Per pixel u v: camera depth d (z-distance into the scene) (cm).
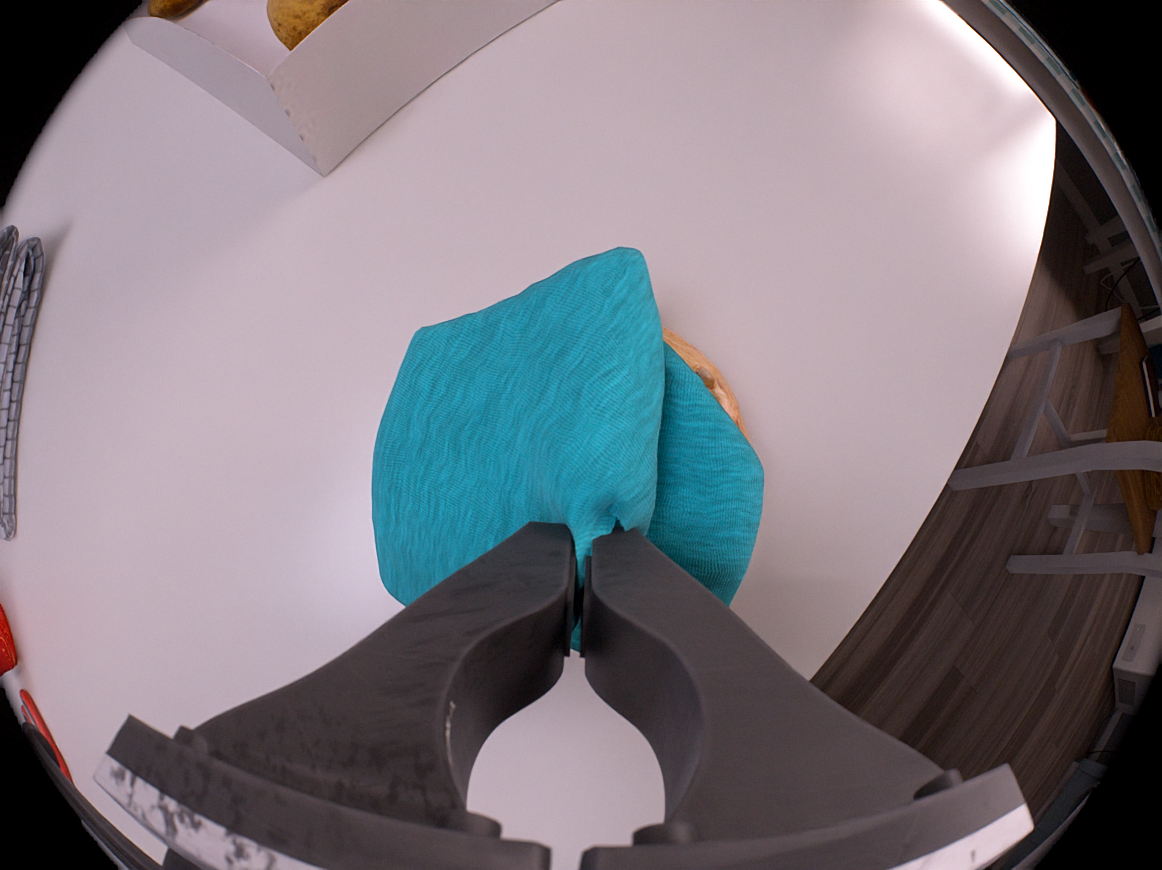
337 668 5.2
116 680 13.5
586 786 14.1
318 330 14.7
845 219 15.7
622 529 9.1
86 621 13.6
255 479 14.4
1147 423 46.8
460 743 5.7
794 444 15.0
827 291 15.4
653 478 9.1
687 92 15.8
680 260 15.3
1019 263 16.1
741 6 16.4
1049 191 16.7
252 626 14.0
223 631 14.0
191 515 14.2
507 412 10.2
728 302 15.2
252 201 15.0
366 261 14.9
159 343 14.5
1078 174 86.5
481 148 15.3
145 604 13.8
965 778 86.2
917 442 15.2
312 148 13.4
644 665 6.6
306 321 14.7
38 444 13.9
